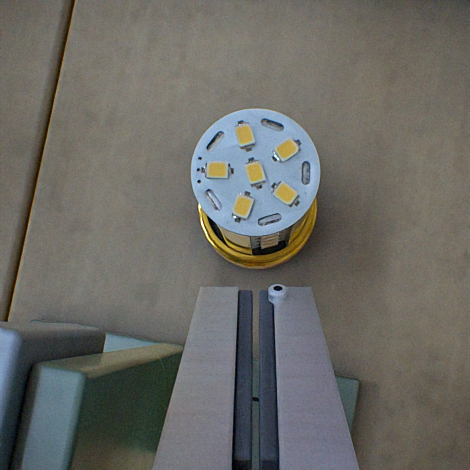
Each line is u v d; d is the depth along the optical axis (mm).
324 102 181
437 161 178
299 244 168
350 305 175
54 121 182
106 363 89
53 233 179
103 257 178
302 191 130
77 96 182
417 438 172
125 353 112
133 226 179
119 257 178
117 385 92
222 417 83
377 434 172
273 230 130
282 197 129
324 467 76
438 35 181
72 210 180
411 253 176
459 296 175
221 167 130
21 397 75
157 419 139
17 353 72
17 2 185
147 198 179
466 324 174
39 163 184
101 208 180
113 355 103
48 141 182
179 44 183
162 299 177
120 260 178
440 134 179
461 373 173
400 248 177
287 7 183
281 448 79
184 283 177
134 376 104
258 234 130
